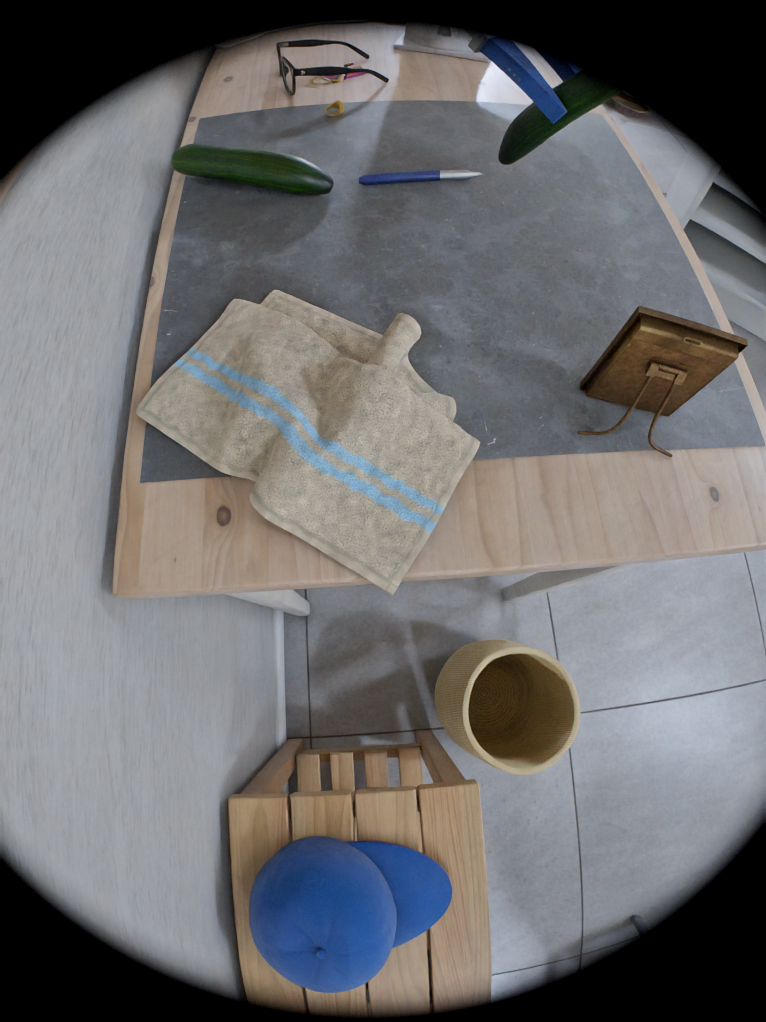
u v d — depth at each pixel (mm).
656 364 308
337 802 541
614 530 342
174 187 464
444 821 533
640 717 972
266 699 865
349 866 470
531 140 382
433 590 1064
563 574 709
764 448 363
